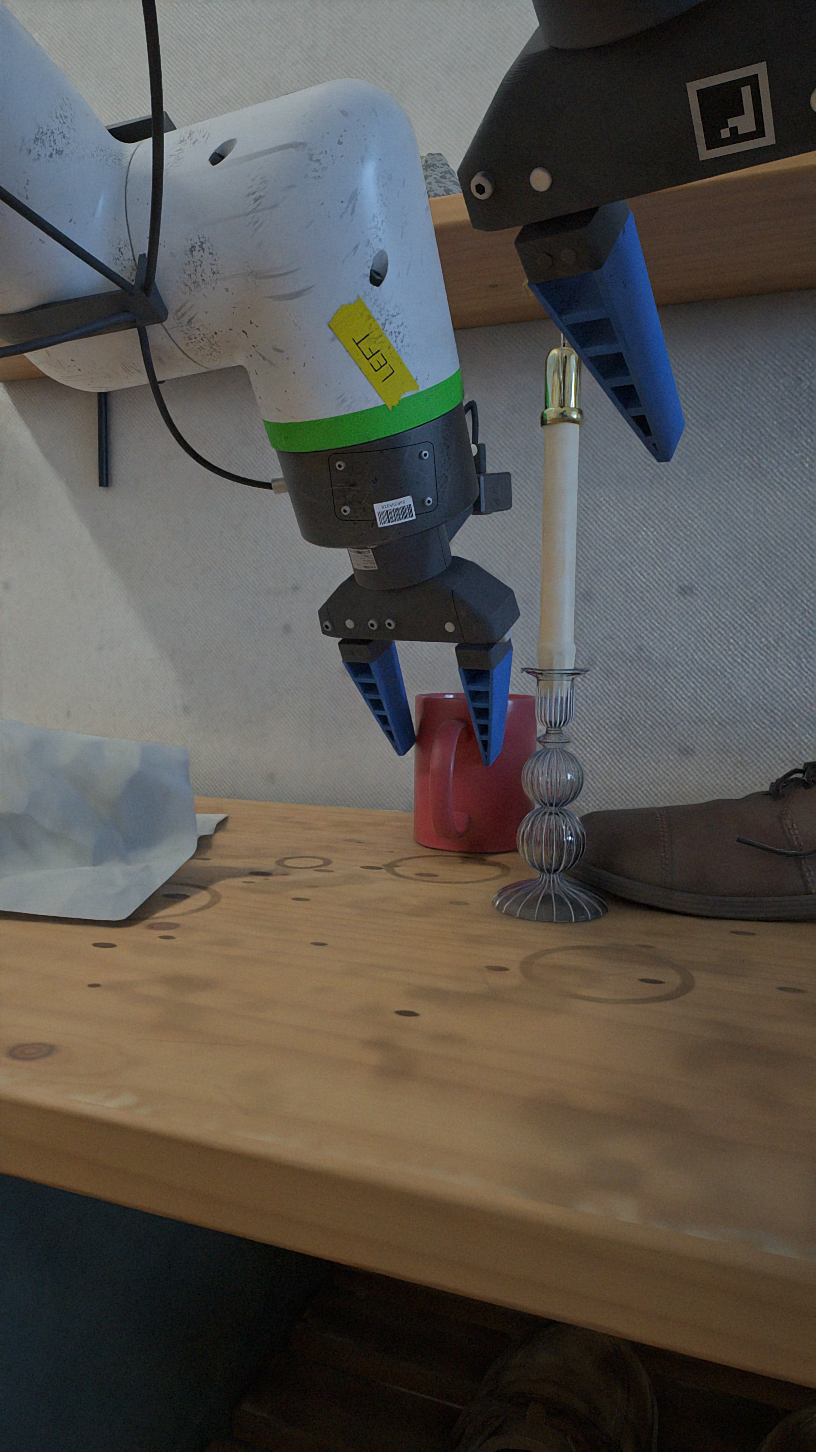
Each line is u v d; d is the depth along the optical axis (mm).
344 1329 609
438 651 734
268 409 448
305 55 735
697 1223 206
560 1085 271
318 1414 541
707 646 663
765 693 652
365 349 413
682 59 197
